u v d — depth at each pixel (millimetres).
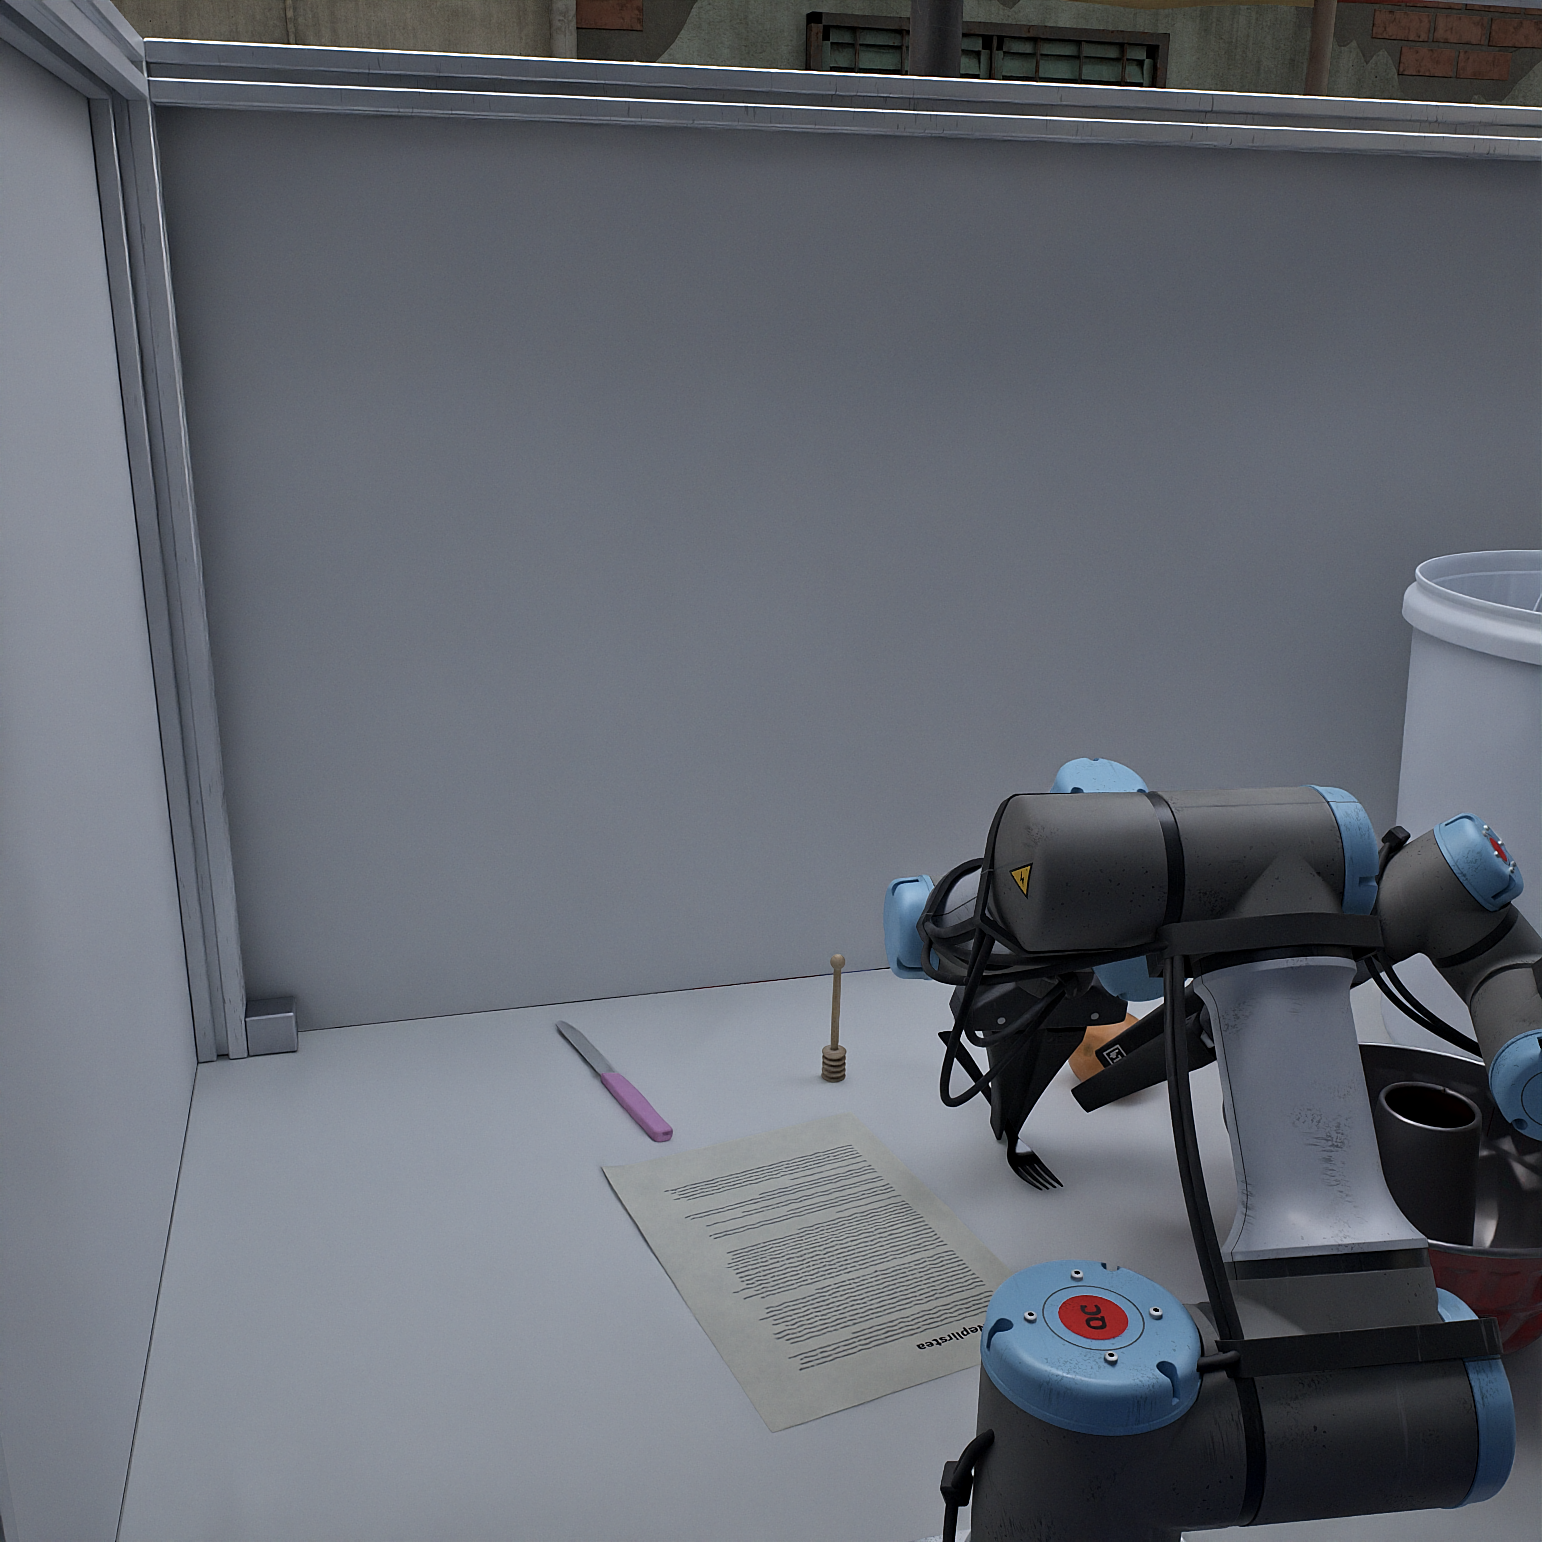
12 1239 633
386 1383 917
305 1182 1117
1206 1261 647
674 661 1327
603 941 1388
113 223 1079
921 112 1204
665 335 1242
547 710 1310
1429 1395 633
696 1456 864
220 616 1216
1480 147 1340
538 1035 1336
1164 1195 1116
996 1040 861
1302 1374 633
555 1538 807
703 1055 1306
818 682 1368
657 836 1371
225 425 1175
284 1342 950
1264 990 702
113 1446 813
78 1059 793
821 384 1288
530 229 1191
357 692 1262
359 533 1225
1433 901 966
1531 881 1172
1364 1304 643
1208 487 1413
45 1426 667
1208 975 720
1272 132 1285
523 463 1243
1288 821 722
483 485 1239
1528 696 1140
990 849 738
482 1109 1217
